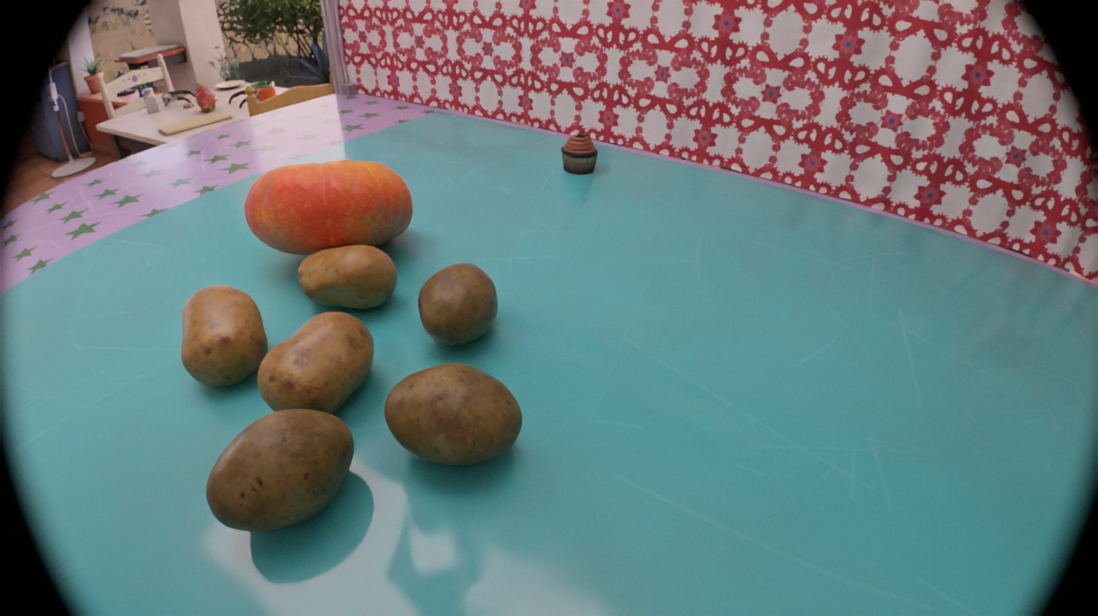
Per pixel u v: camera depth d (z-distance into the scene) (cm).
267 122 104.2
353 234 50.1
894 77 69.1
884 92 71.0
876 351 48.7
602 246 63.6
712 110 85.5
